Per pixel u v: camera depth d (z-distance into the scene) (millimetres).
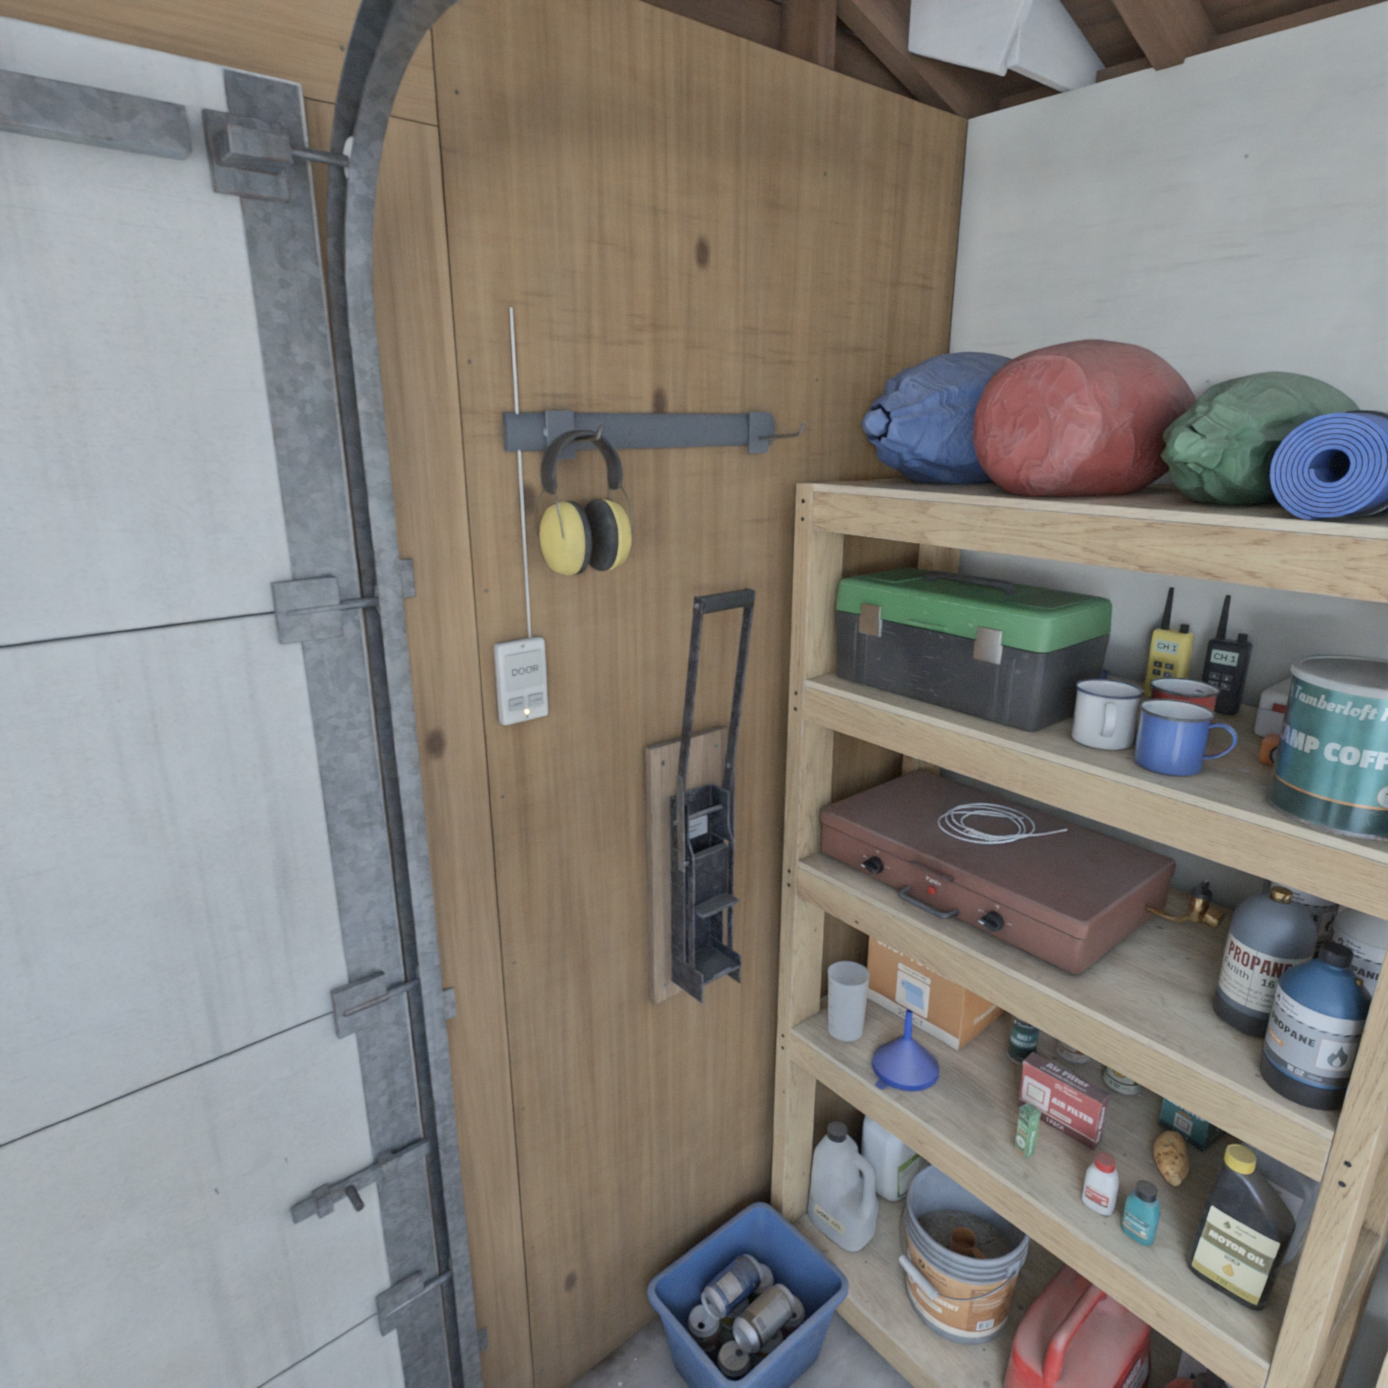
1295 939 1149
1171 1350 1709
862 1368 1772
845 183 1466
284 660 1018
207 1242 1124
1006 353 1652
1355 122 1206
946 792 1737
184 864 1000
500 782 1305
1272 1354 1169
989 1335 1717
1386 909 955
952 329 1727
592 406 1257
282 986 1109
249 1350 1200
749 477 1481
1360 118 1201
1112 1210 1372
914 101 1523
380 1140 1255
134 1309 1084
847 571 1701
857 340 1571
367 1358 1334
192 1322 1137
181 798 982
